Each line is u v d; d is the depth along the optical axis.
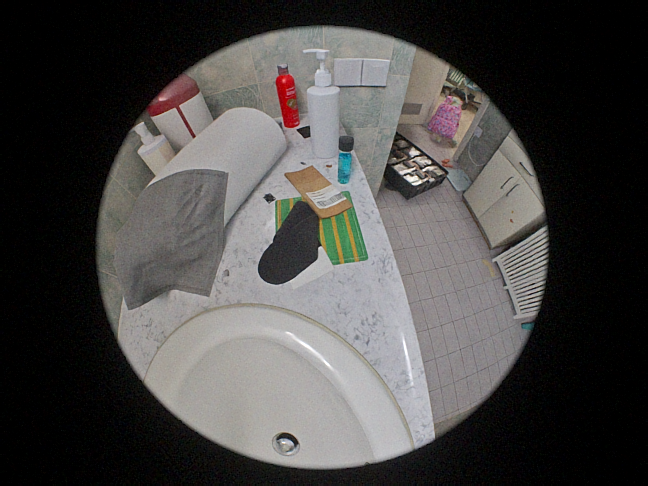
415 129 2.045
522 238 1.116
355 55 0.383
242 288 0.287
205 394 0.246
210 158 0.278
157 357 0.223
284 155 0.437
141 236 0.215
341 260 0.301
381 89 0.483
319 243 0.314
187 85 0.294
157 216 0.227
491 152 1.255
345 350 0.233
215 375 0.262
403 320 0.256
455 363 0.910
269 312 0.260
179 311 0.270
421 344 0.988
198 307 0.273
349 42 0.348
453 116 1.704
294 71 0.413
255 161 0.341
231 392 0.281
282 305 0.274
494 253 1.230
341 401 0.232
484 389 0.800
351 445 0.222
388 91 0.489
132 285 0.205
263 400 0.302
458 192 1.529
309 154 0.434
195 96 0.327
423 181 1.403
